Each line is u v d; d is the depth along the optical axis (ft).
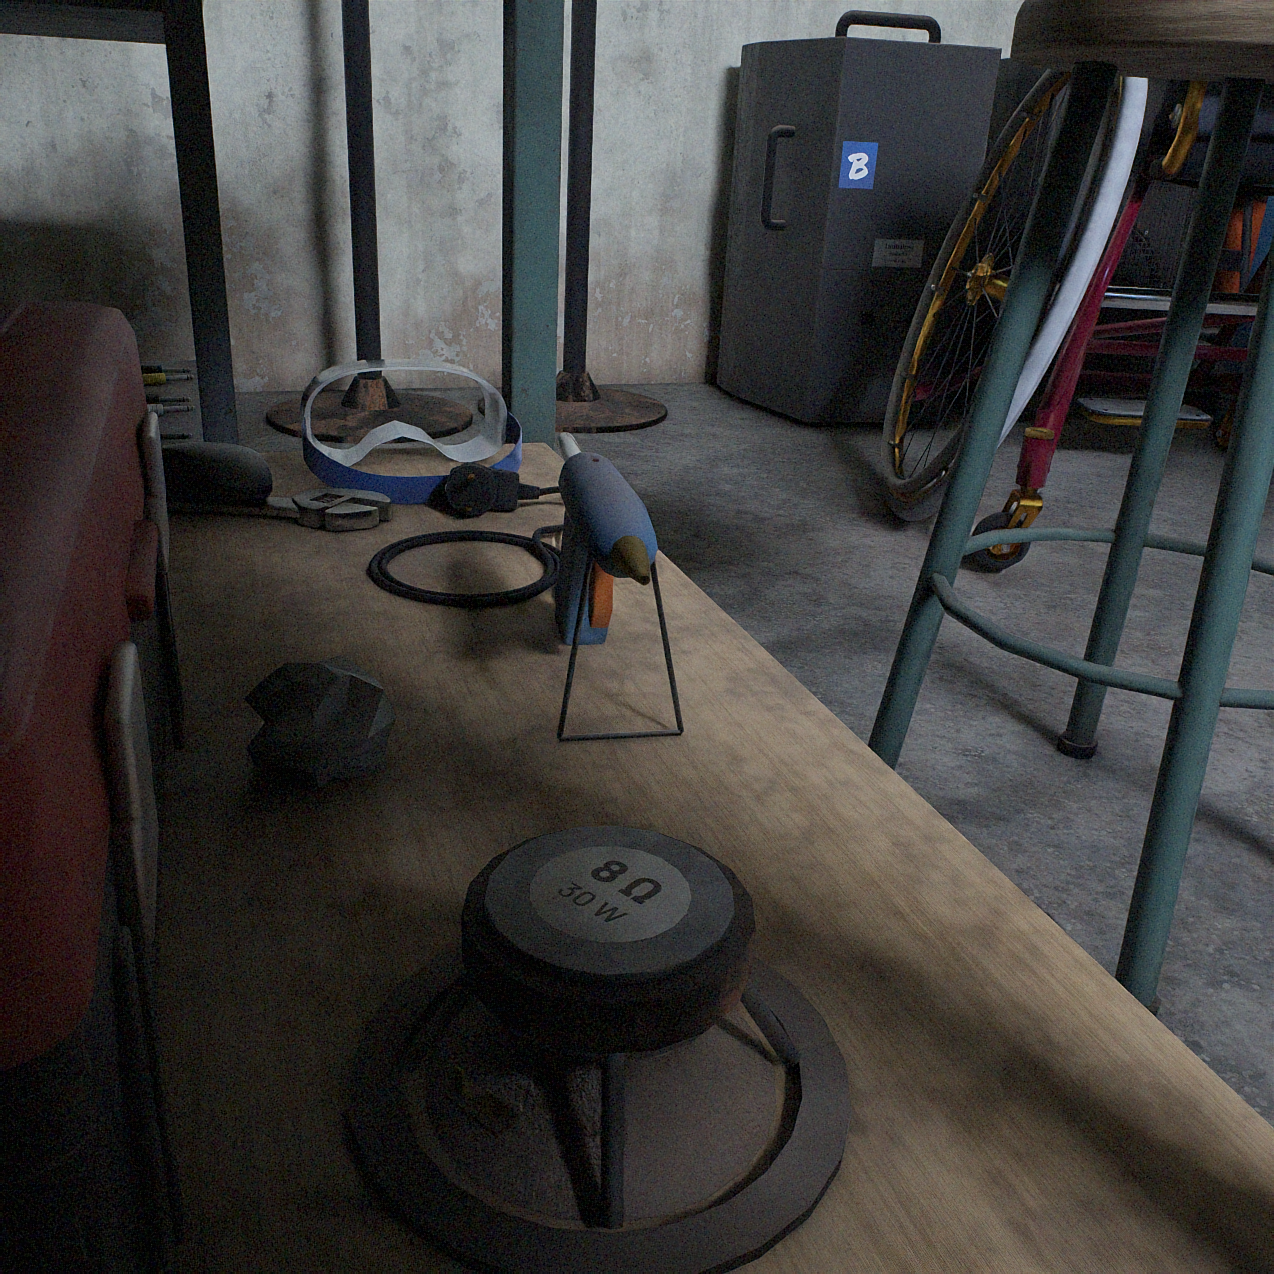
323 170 6.721
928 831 1.567
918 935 1.360
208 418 3.442
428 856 1.458
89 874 0.651
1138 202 4.485
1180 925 2.603
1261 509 2.033
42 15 3.391
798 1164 1.032
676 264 7.608
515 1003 0.970
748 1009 1.112
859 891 1.434
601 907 1.031
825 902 1.410
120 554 1.035
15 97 6.116
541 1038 0.967
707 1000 0.974
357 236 6.130
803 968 1.296
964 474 2.543
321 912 1.346
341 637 2.054
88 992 0.603
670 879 1.075
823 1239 0.979
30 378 1.127
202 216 3.235
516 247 3.157
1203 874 2.792
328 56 6.510
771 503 5.435
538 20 2.961
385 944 1.300
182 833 1.478
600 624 1.907
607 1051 0.958
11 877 0.540
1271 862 2.855
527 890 1.051
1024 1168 1.057
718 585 4.417
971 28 7.647
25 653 0.608
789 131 6.496
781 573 4.572
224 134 6.491
